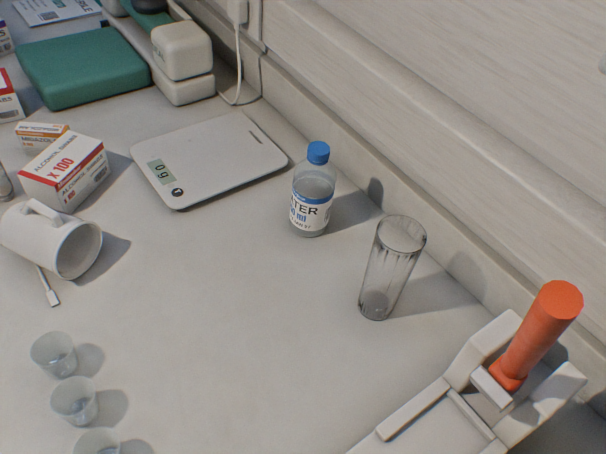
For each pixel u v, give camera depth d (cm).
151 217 73.5
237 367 59.4
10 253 66.9
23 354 57.9
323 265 70.7
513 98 54.1
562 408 60.1
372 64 64.1
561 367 49.1
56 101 85.3
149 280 66.2
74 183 70.8
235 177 78.3
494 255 64.5
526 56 50.9
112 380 56.9
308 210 69.1
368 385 59.5
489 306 67.7
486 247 65.3
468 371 52.5
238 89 89.6
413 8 60.2
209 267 68.6
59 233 60.1
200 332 61.9
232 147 82.9
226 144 83.3
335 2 71.1
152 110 90.2
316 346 62.2
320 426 55.8
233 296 65.9
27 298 62.7
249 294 66.3
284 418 55.9
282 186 80.6
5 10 107.8
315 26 69.4
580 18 45.3
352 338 63.5
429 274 71.6
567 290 28.1
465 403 55.0
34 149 78.7
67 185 69.5
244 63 96.6
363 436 55.5
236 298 65.7
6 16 106.2
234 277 67.9
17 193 74.0
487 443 53.4
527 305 62.0
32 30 103.7
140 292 64.9
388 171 73.7
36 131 76.0
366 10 66.7
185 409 55.5
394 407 58.0
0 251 66.9
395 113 63.0
